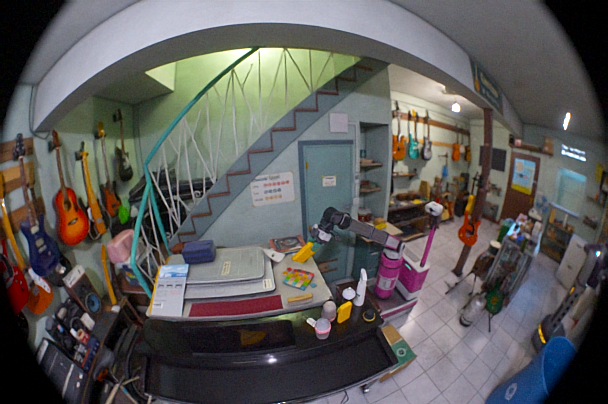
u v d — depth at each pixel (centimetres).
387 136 185.9
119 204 133.8
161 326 64.0
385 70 157.3
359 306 87.6
